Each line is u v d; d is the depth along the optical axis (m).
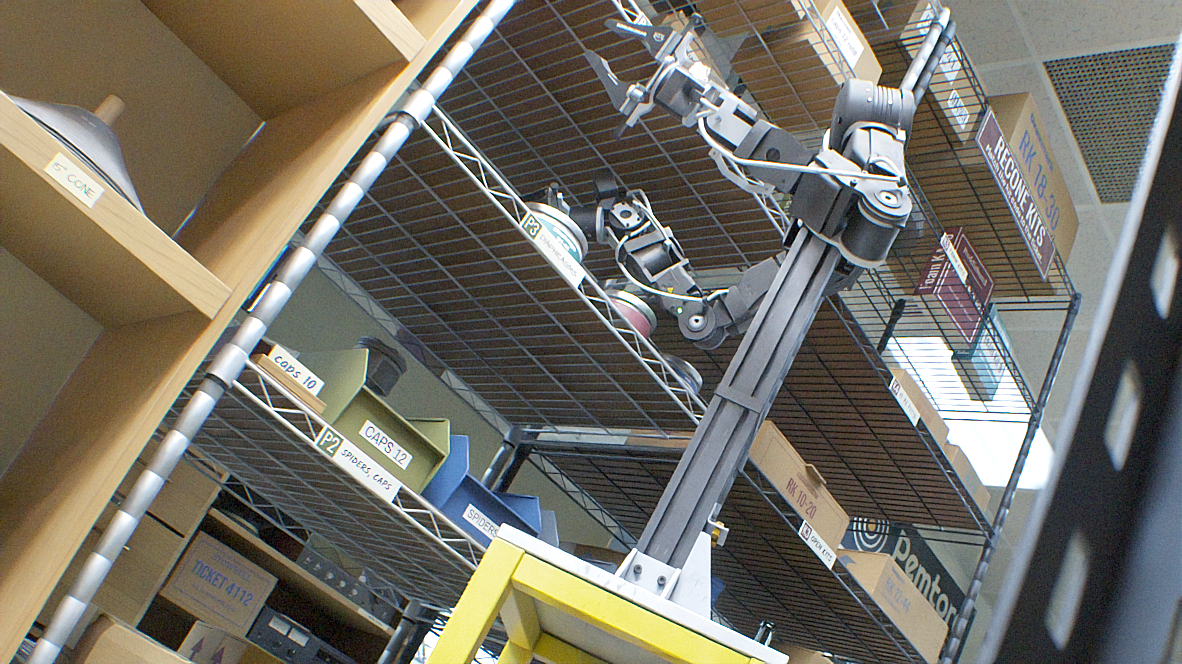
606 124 1.727
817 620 2.335
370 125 1.153
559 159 1.872
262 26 1.252
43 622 2.582
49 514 1.030
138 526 2.763
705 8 1.865
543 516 1.537
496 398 1.989
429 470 1.325
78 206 0.918
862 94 1.254
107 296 1.202
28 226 1.097
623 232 1.639
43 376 1.280
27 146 0.872
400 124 1.196
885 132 1.243
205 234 1.284
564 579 1.040
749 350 1.327
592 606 1.034
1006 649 0.162
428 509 1.290
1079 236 3.453
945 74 2.329
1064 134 3.090
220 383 1.067
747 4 1.816
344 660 3.442
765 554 2.110
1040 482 4.981
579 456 1.978
